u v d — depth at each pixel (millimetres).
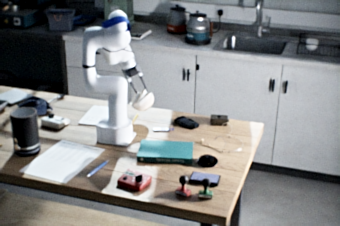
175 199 1839
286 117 3589
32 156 2109
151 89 3830
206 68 3633
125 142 2225
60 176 1966
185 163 2073
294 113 3560
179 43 3723
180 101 3794
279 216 3355
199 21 3650
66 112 2519
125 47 2277
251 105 3635
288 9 3882
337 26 3774
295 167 3713
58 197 3512
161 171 2017
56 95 2718
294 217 3348
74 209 2881
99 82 2135
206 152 2167
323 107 3481
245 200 3519
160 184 1929
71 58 3939
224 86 3643
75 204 3439
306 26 3889
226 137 2299
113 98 2158
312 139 3592
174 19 3904
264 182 3737
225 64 3578
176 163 2077
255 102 3617
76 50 3899
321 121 3523
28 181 1959
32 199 2964
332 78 3388
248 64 3527
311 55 3522
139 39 3770
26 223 2755
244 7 3929
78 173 1992
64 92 4086
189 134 2320
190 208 1789
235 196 1872
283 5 3882
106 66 3872
